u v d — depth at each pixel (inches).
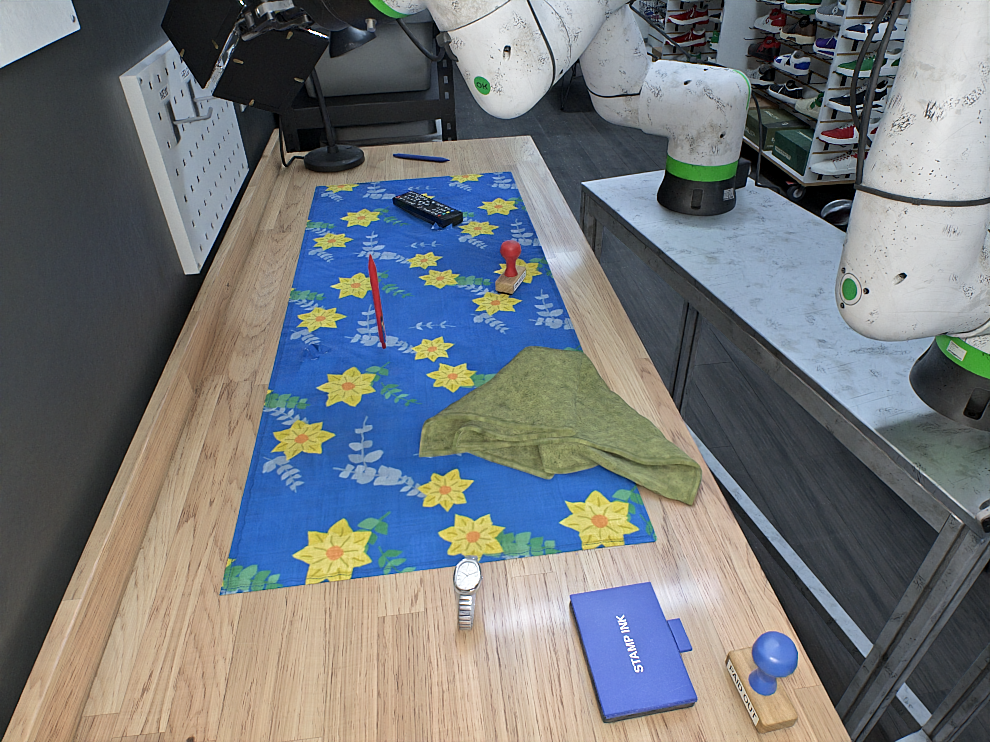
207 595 24.25
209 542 26.22
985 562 27.97
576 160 159.82
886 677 33.28
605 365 34.89
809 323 38.16
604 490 27.85
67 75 26.04
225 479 28.97
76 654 20.80
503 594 24.02
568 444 28.48
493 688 21.23
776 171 151.36
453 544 25.82
